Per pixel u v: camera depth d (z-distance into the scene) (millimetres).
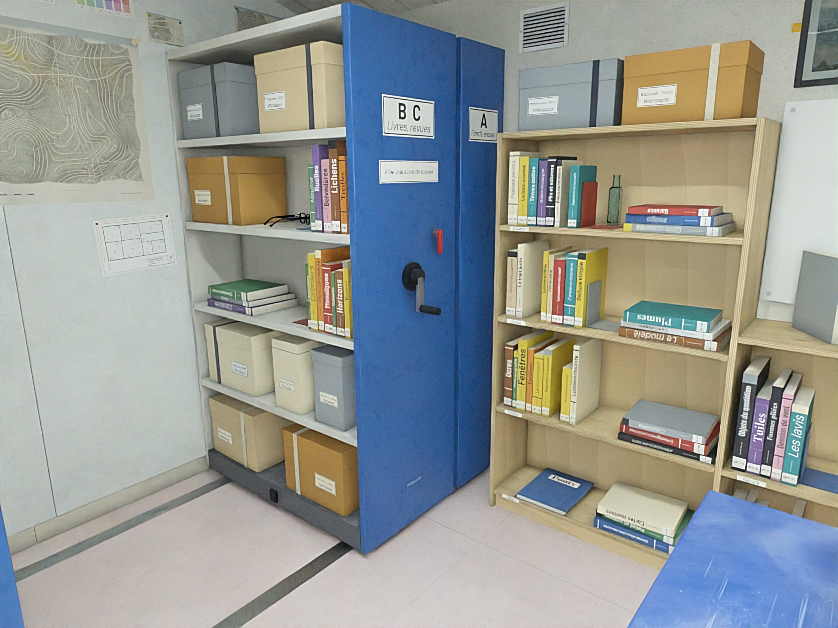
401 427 2055
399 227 1897
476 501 2384
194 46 2091
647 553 1951
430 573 1957
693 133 1863
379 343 1899
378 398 1934
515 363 2178
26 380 2036
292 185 2280
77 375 2165
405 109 1840
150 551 2086
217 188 2199
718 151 1836
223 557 2049
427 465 2215
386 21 1722
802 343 1581
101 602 1838
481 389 2452
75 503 2225
